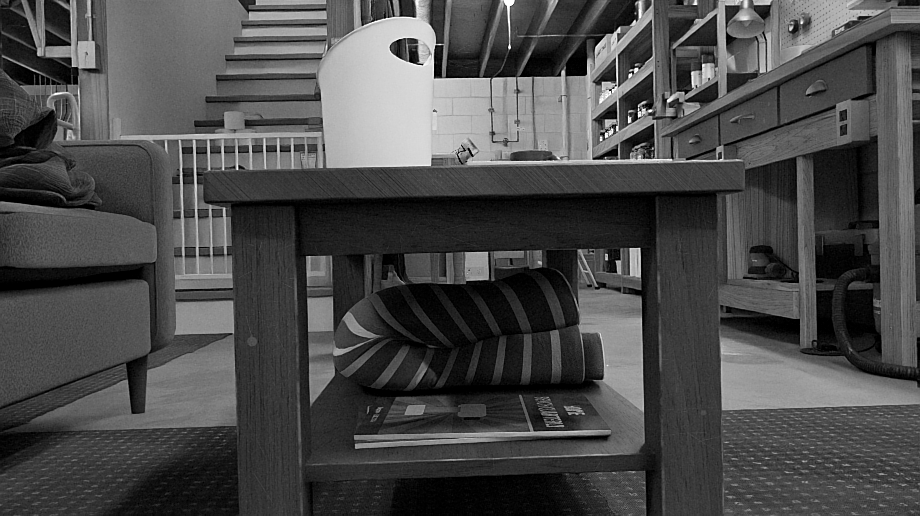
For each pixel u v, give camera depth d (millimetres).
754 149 2708
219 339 3059
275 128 4471
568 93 8293
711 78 4059
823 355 2246
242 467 706
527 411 890
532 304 1091
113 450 1331
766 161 2614
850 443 1259
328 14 3267
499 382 1071
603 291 5687
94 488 1114
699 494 720
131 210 1601
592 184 694
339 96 966
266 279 705
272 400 706
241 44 5410
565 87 8050
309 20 5639
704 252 719
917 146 2678
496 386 1113
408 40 7570
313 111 4716
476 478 1117
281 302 706
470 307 1079
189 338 3107
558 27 7248
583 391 1058
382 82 953
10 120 1165
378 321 1061
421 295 1096
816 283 2526
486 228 732
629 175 696
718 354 720
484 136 8265
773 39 3687
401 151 966
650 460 739
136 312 1521
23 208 1099
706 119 3146
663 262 717
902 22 1813
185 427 1514
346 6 3270
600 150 5960
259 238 704
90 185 1353
